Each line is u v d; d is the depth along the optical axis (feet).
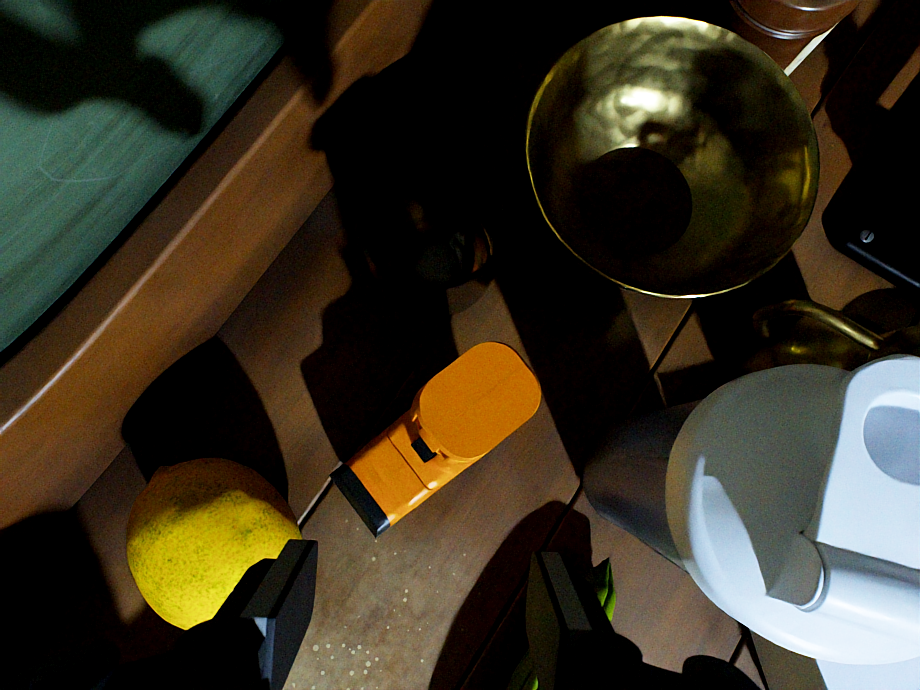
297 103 0.921
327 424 1.137
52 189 0.739
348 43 0.948
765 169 1.158
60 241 0.793
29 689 0.297
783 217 1.092
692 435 0.593
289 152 0.985
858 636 0.538
